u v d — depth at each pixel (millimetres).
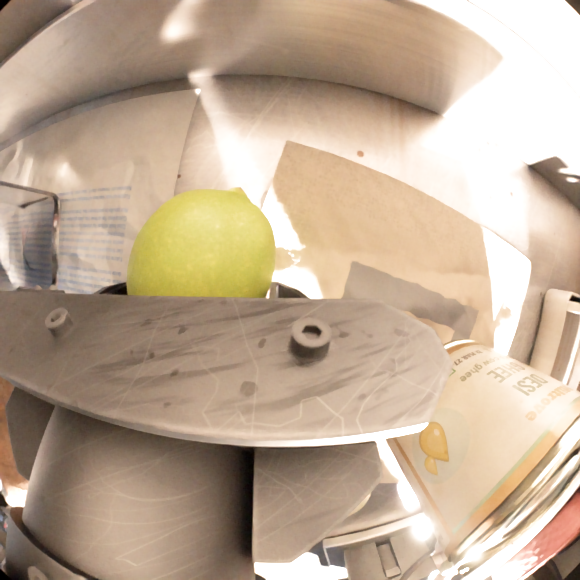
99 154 118
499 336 138
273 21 68
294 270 130
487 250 130
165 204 78
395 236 128
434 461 79
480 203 127
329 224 127
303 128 121
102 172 120
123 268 128
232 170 124
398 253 129
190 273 68
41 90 71
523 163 122
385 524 163
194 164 123
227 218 73
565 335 138
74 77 77
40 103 85
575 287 136
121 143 118
